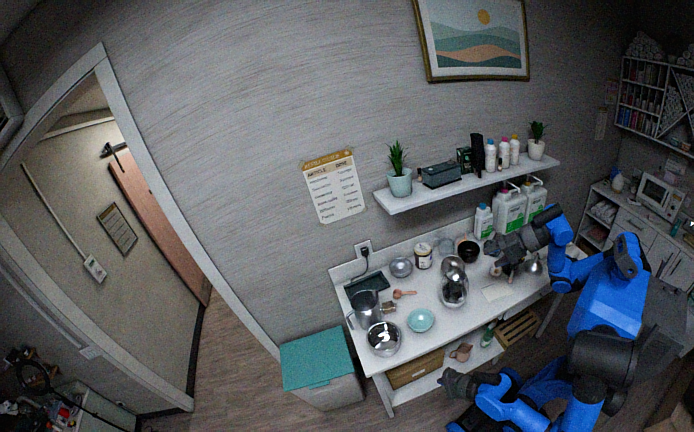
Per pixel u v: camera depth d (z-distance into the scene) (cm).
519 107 94.6
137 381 138.5
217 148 77.1
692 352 77.8
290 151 86.9
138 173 195.8
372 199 109.6
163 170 73.8
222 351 230.3
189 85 59.1
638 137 106.1
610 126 113.4
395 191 96.2
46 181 81.4
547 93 90.8
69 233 102.9
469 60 75.4
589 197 154.3
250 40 56.5
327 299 139.3
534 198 115.9
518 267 110.5
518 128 102.5
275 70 66.2
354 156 95.1
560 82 86.7
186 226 89.7
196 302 271.8
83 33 28.4
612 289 38.0
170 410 175.0
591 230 172.6
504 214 118.2
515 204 114.4
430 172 93.3
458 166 94.6
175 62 51.9
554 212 53.3
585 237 174.0
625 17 51.5
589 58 76.0
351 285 126.9
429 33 66.2
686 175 73.5
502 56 74.9
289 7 52.1
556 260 64.3
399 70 76.0
